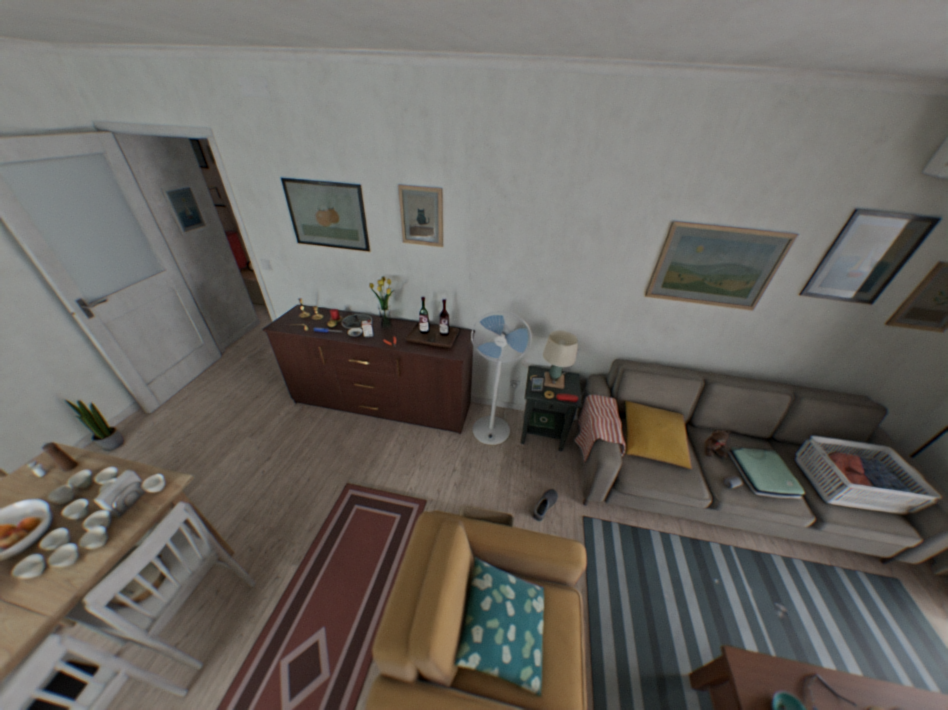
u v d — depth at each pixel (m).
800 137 1.704
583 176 1.993
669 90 1.700
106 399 2.711
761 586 2.042
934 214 1.771
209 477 2.455
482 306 2.628
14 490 1.527
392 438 2.834
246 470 2.519
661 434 2.254
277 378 3.368
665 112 1.753
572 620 1.516
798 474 2.216
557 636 1.467
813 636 1.845
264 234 2.630
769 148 1.753
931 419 2.412
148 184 2.767
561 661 1.396
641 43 1.271
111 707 1.499
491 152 2.013
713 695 1.533
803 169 1.775
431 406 2.743
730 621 1.888
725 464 2.243
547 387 2.603
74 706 1.134
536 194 2.098
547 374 2.688
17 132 2.025
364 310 2.869
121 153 2.500
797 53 1.237
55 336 2.349
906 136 1.621
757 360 2.447
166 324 2.970
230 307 3.733
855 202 1.810
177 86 2.128
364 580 1.970
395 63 1.844
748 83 1.628
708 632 1.843
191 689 1.564
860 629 1.879
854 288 2.043
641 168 1.915
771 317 2.251
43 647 1.005
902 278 1.970
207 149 4.521
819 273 2.028
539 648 1.362
